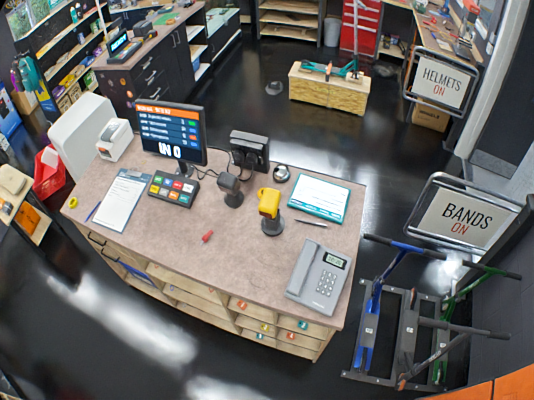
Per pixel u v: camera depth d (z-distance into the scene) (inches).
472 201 52.28
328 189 49.76
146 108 43.27
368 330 68.22
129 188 51.39
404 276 78.91
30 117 137.22
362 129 113.34
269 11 159.01
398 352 66.67
